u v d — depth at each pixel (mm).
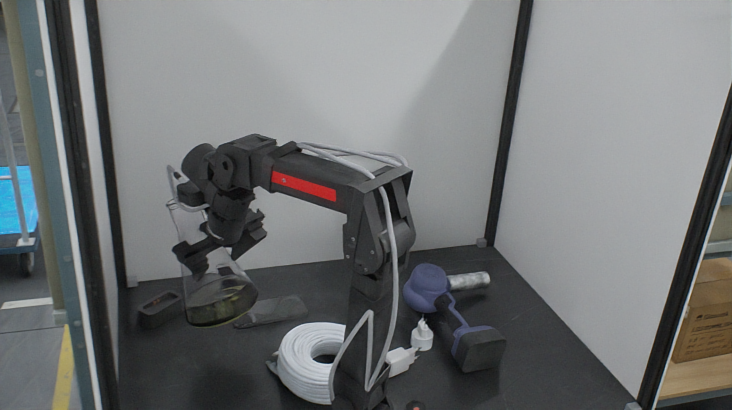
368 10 1342
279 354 1186
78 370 1585
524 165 1508
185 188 1117
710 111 1003
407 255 921
